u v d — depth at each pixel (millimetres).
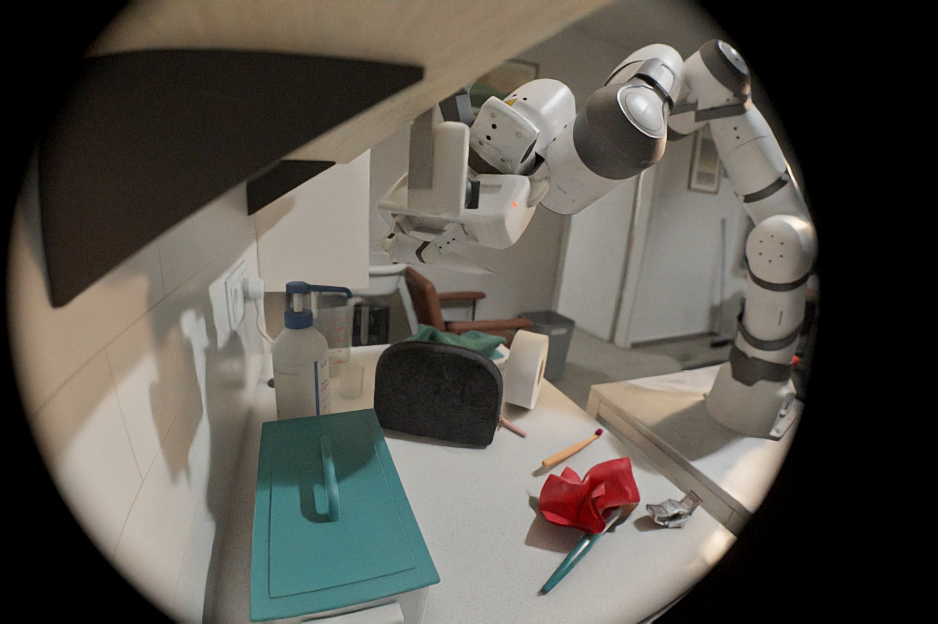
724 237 3136
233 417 491
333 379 746
